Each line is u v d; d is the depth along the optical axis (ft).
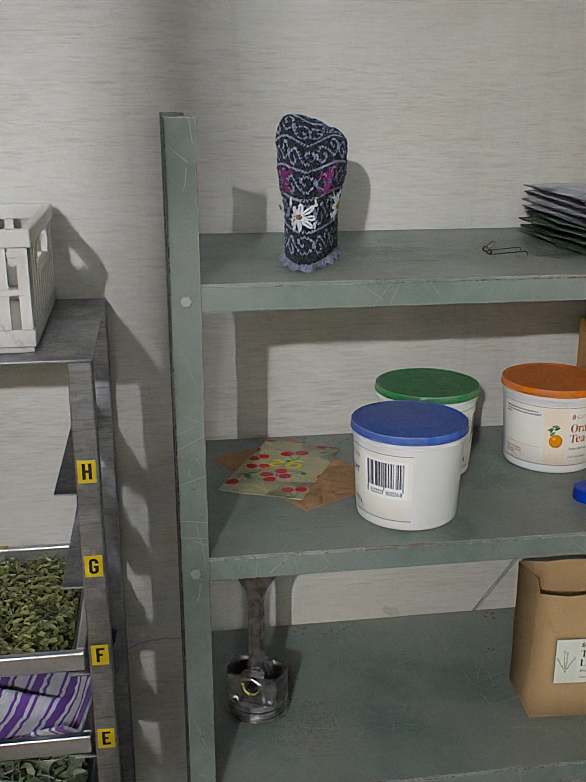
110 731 4.100
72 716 4.328
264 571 3.768
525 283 3.564
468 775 4.231
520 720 4.581
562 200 4.255
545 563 4.728
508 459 4.695
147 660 5.376
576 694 4.567
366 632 5.339
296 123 3.710
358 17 4.495
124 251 4.663
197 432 3.538
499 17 4.592
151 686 5.431
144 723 5.499
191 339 3.427
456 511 4.135
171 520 5.136
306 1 4.439
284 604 5.398
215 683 4.872
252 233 4.676
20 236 3.524
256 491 4.330
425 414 4.072
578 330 5.156
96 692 4.033
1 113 4.388
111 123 4.474
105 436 4.824
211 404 4.970
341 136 3.769
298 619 5.442
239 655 4.672
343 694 4.782
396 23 4.529
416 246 4.259
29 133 4.433
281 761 4.297
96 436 3.693
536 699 4.575
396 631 5.349
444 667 5.009
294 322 4.903
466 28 4.585
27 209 4.402
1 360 3.575
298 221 3.579
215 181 4.627
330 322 4.932
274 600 5.381
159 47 4.404
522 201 4.889
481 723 4.559
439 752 4.356
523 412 4.518
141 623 5.299
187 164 3.239
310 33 4.485
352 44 4.528
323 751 4.363
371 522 4.027
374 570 5.419
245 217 4.701
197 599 3.750
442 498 3.922
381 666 5.018
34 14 4.283
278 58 4.497
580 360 4.951
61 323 4.168
